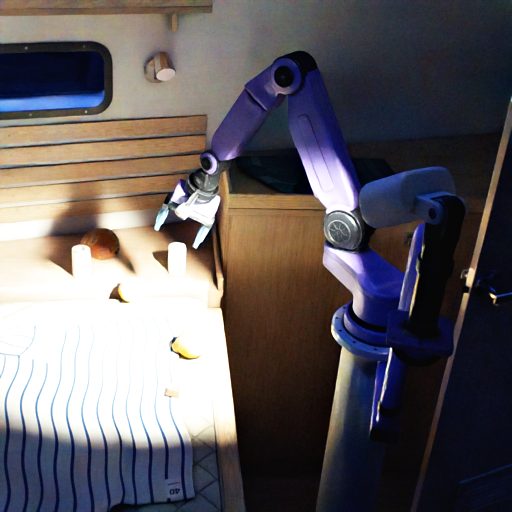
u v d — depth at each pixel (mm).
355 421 1458
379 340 1356
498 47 2375
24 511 1313
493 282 1694
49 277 1979
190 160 2195
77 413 1531
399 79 2310
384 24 2205
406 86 2330
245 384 2214
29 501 1331
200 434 1514
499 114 2501
